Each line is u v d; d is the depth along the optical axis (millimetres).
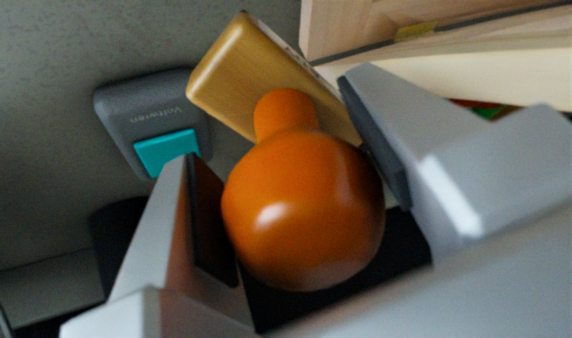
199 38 139
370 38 170
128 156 170
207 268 55
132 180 223
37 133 145
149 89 139
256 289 364
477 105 316
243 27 77
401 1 152
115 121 140
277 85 87
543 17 166
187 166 68
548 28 81
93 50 120
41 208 203
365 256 60
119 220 235
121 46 125
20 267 264
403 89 54
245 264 58
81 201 218
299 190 51
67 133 154
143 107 141
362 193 55
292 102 83
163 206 59
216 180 75
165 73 143
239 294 65
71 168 181
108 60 128
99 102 133
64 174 183
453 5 169
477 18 207
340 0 137
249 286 362
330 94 94
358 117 60
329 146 56
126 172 211
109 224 234
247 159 58
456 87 75
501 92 63
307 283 62
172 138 164
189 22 129
